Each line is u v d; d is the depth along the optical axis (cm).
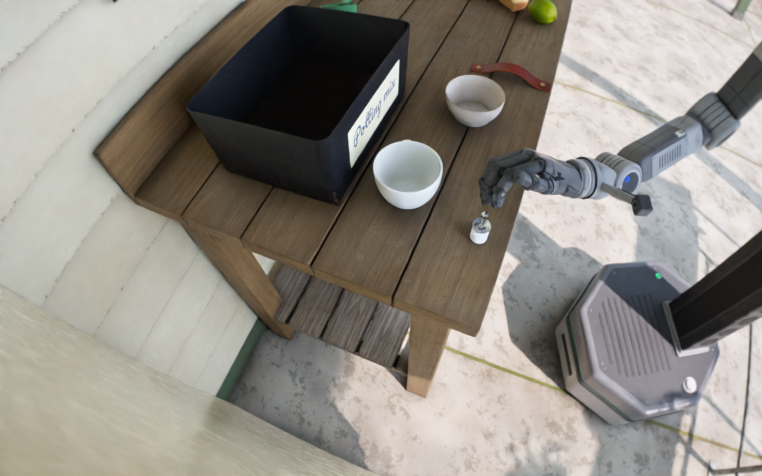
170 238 83.0
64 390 18.1
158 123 64.3
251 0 72.8
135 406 26.6
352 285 56.5
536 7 78.9
